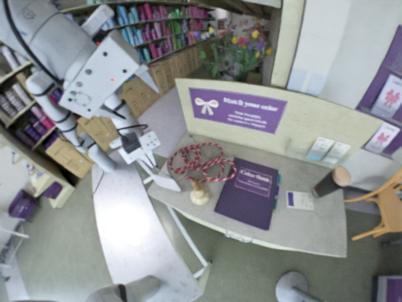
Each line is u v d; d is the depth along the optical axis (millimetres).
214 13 5934
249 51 489
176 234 1114
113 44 109
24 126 941
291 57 321
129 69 143
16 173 1007
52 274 655
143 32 2402
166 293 346
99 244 1016
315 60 278
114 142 326
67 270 745
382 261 438
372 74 385
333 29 193
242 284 759
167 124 2270
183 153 648
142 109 2607
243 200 450
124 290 227
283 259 836
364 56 360
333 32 198
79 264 826
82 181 1598
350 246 704
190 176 564
